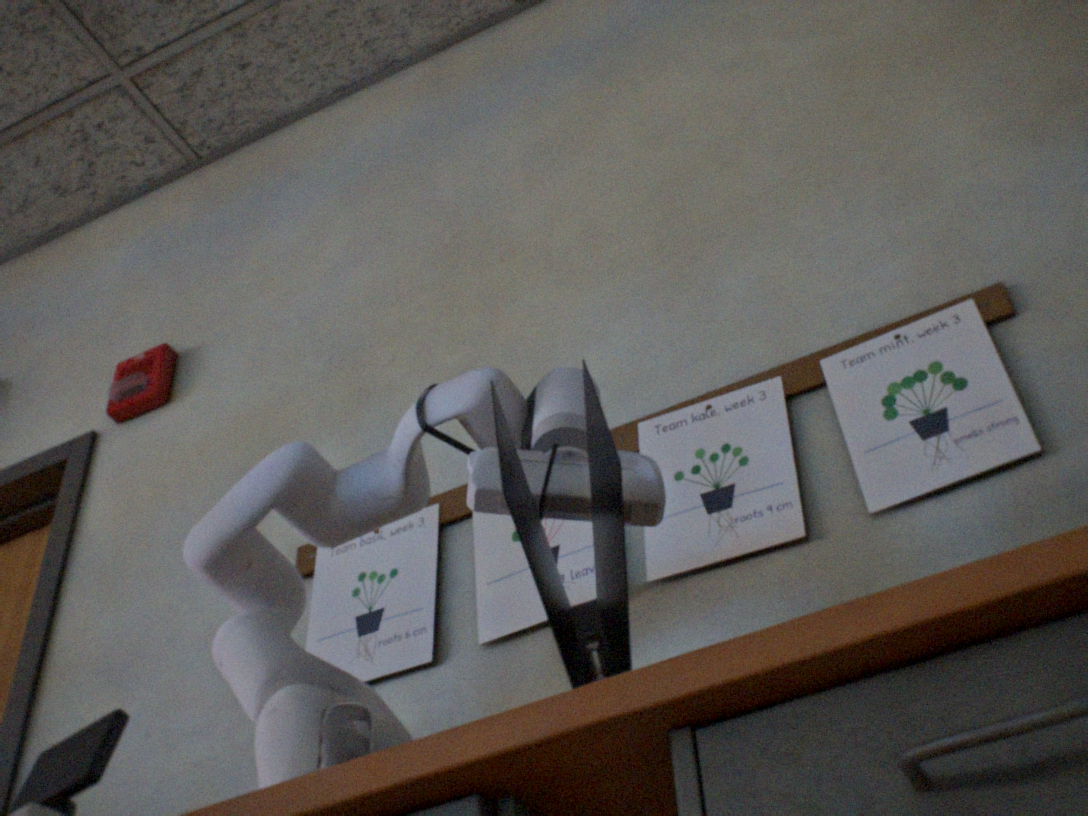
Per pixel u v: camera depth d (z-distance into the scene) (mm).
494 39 3016
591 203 2495
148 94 3146
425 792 934
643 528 1972
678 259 2292
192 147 3251
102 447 2747
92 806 2144
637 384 2157
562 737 893
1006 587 807
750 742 857
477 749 912
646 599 1893
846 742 828
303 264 2817
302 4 3004
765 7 2618
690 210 2355
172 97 3154
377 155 2945
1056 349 1832
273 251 2902
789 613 1773
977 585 817
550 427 1535
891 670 853
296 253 2855
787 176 2293
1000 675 809
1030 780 764
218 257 2992
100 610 2433
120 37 3043
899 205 2131
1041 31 2223
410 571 2116
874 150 2233
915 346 1927
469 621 2017
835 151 2276
